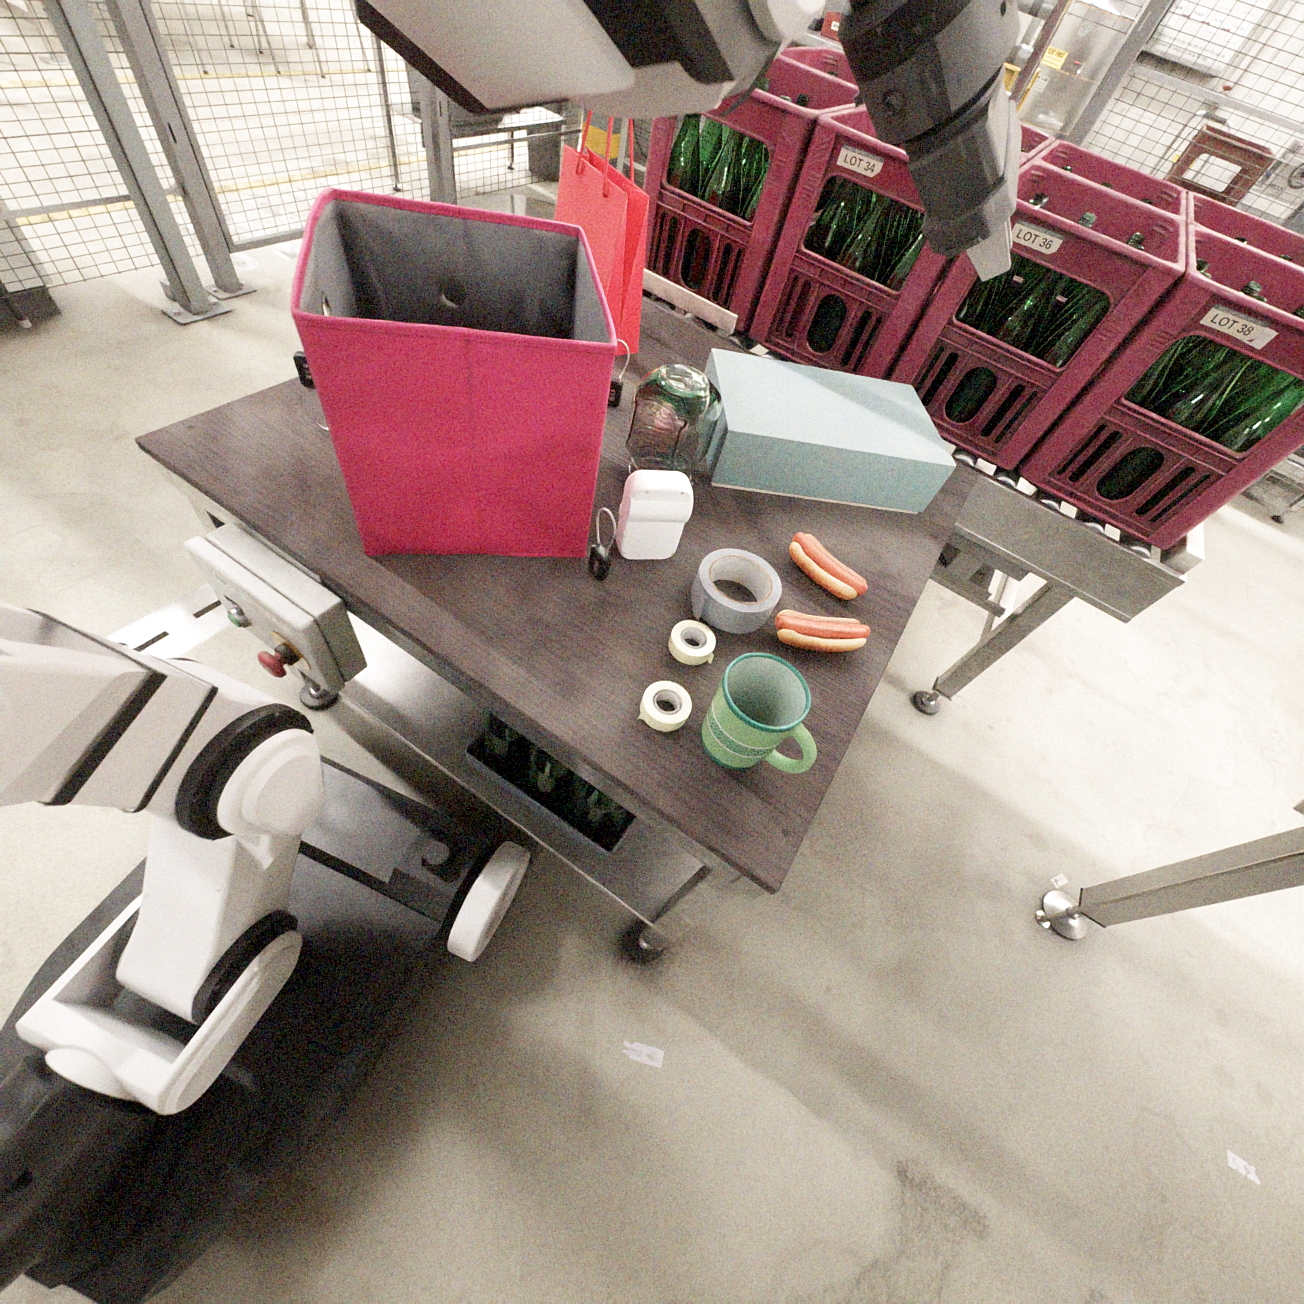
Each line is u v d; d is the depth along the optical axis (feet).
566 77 0.522
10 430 4.884
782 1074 3.338
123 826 3.383
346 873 2.953
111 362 5.607
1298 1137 3.713
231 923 2.165
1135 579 3.485
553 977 3.385
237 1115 2.387
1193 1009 4.063
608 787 2.036
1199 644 6.555
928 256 3.096
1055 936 4.168
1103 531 3.482
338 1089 2.496
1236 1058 3.925
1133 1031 3.889
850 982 3.703
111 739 1.327
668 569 2.523
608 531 2.584
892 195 3.028
